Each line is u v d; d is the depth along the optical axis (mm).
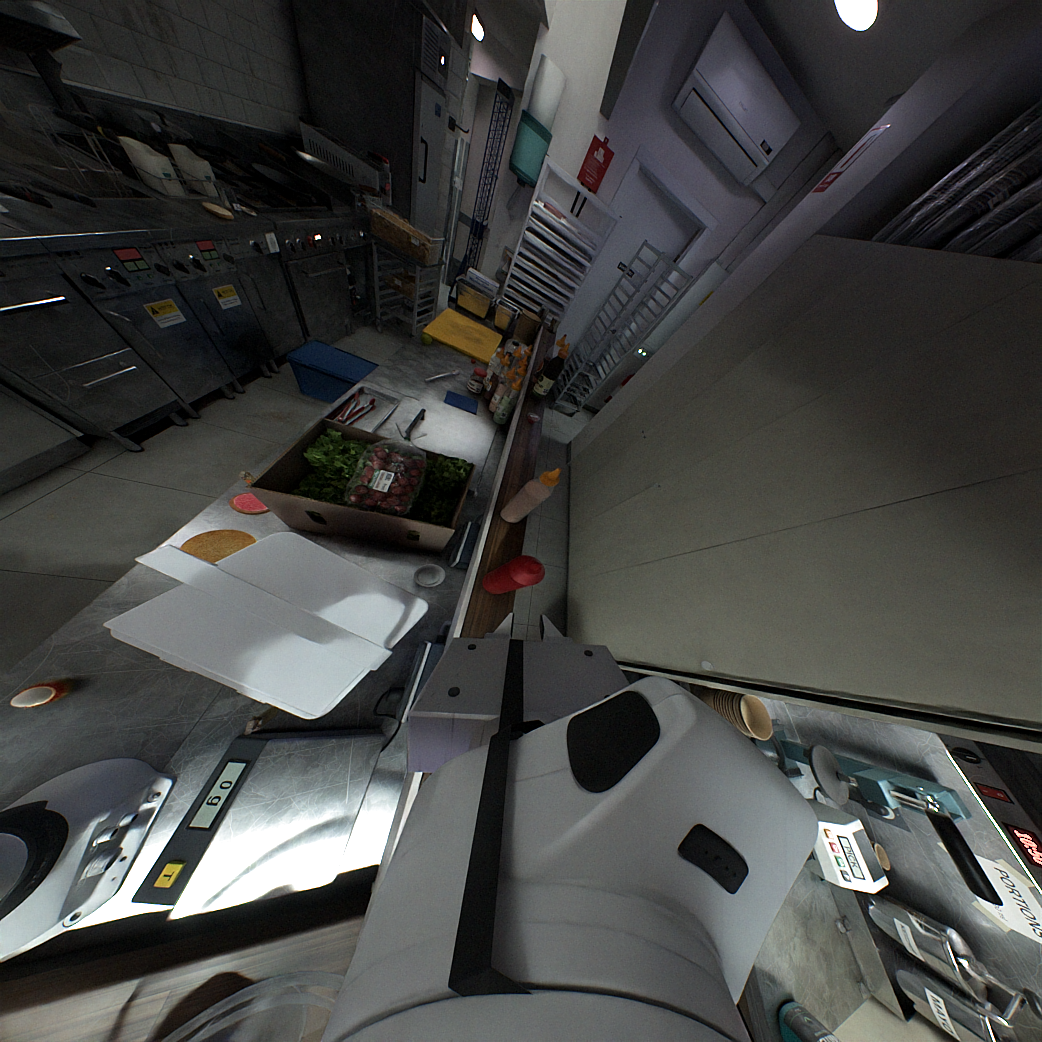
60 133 1020
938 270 745
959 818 615
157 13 1187
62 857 289
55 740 369
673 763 61
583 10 1412
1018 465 525
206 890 329
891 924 649
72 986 282
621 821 57
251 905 367
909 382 710
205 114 1454
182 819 366
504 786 66
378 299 2370
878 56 1176
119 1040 274
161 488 1236
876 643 595
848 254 991
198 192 1201
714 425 1247
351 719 507
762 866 63
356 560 661
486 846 56
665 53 1497
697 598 1001
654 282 2550
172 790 387
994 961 604
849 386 828
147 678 431
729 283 1554
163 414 1266
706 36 1446
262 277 1432
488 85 2550
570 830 56
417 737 116
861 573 656
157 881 330
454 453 946
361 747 452
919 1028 588
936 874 693
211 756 417
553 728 83
